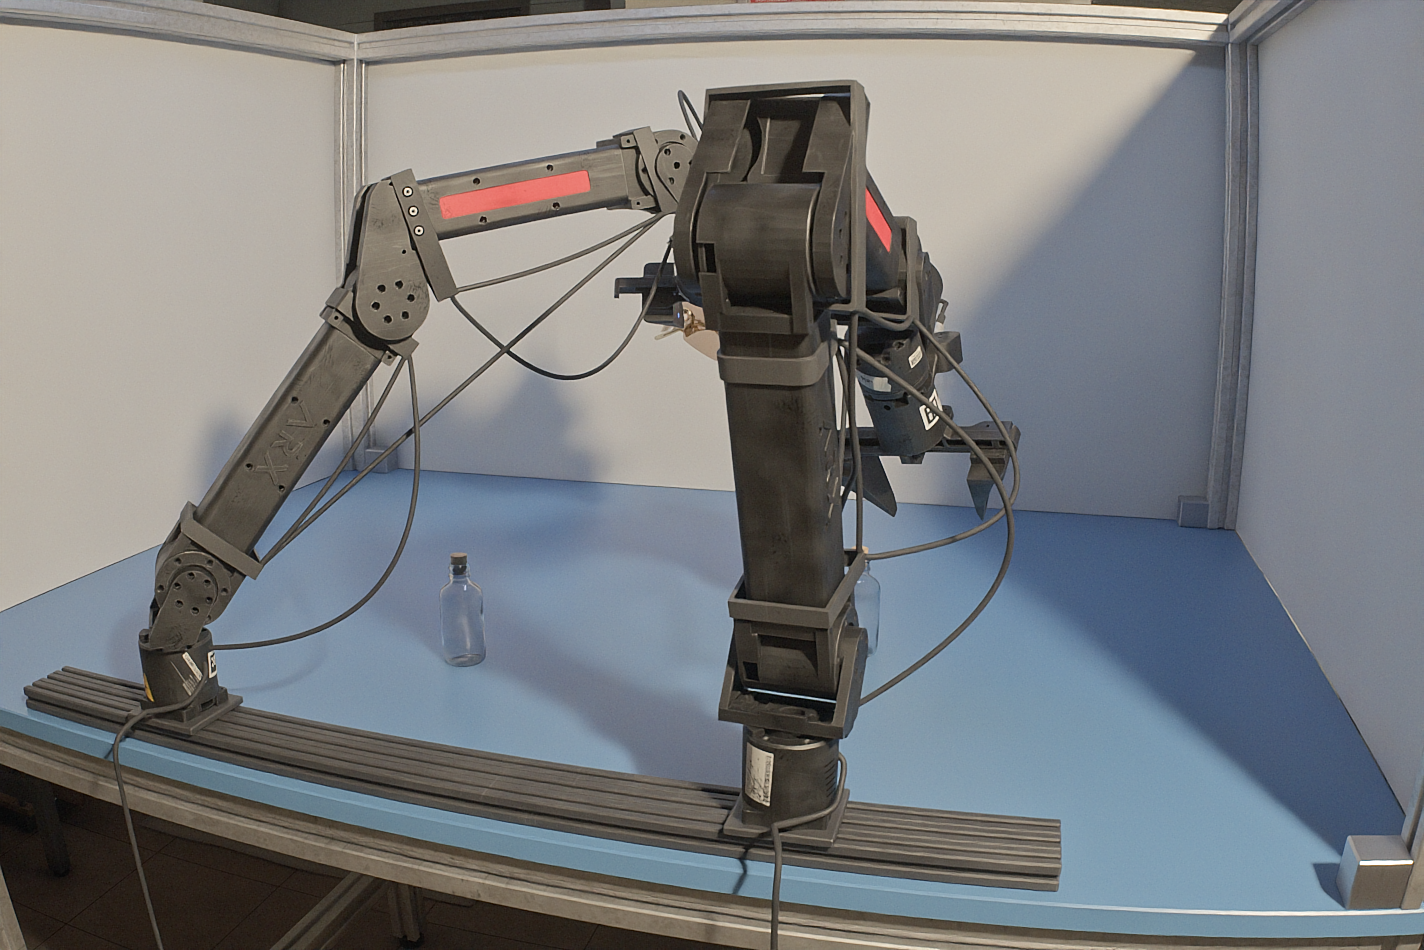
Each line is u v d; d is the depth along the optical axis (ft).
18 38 3.363
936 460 5.209
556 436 5.662
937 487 5.233
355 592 3.952
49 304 3.739
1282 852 2.217
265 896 6.803
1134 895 2.116
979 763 2.726
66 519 3.904
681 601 3.924
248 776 2.573
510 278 2.793
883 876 2.237
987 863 2.169
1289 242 3.929
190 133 4.431
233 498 2.649
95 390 4.029
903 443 2.961
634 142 2.937
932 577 4.190
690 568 4.293
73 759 2.791
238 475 2.646
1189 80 4.576
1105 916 2.087
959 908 2.161
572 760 2.746
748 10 4.877
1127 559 4.390
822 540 2.122
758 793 2.272
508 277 2.791
